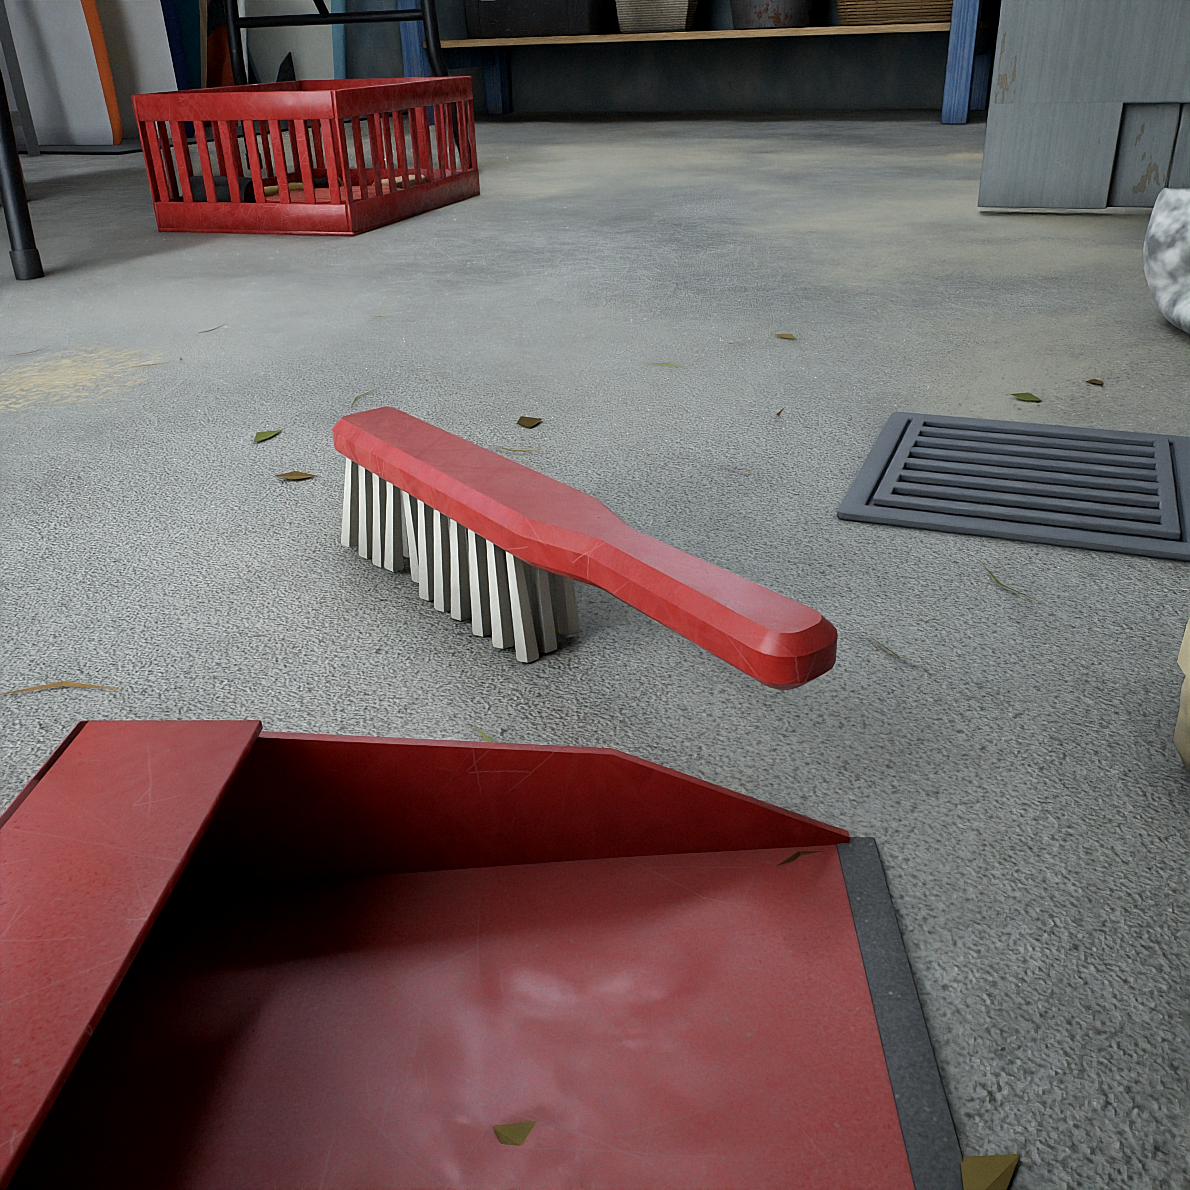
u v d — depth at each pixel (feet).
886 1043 0.872
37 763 1.265
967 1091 0.838
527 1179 0.775
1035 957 0.956
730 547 1.732
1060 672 1.370
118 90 9.659
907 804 1.148
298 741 0.988
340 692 1.382
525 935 0.985
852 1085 0.839
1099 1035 0.880
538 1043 0.879
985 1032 0.886
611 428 2.272
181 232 4.884
